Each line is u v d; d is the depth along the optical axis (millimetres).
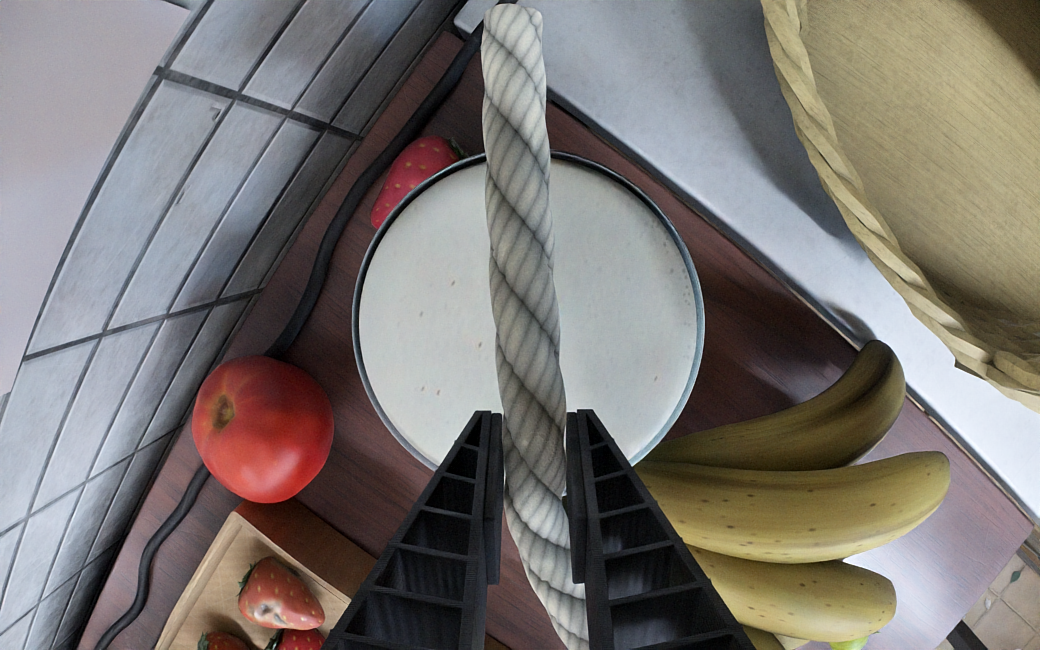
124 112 166
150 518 348
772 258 310
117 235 207
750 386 319
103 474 323
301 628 318
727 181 306
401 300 168
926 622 334
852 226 222
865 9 284
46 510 272
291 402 280
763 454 243
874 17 285
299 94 268
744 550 221
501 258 123
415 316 167
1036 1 274
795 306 313
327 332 326
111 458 322
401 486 336
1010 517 322
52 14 115
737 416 322
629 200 162
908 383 316
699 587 94
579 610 141
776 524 217
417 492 336
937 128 291
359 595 94
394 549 103
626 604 92
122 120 168
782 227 308
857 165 296
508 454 131
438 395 170
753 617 226
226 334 386
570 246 163
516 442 128
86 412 262
